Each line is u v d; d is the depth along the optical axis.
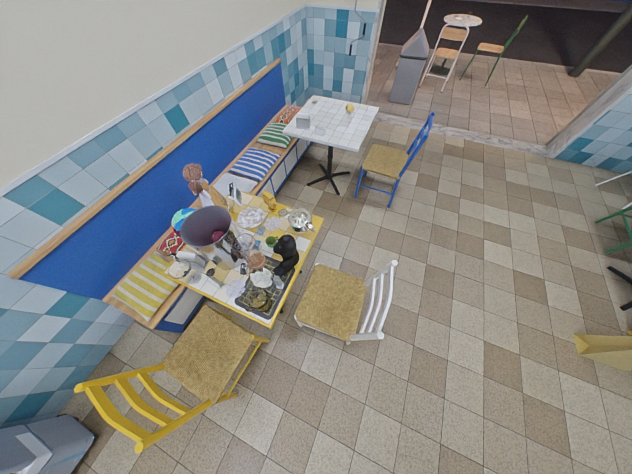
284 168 2.230
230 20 1.567
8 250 0.935
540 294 1.708
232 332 1.198
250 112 2.074
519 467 1.191
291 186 2.422
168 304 1.334
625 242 1.944
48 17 0.825
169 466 1.226
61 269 1.111
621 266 1.820
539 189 2.317
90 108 1.028
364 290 1.308
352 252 1.951
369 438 1.273
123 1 1.007
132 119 1.207
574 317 1.609
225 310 1.697
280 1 1.979
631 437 1.244
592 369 1.430
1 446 0.954
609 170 2.454
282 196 2.343
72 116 0.981
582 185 2.336
